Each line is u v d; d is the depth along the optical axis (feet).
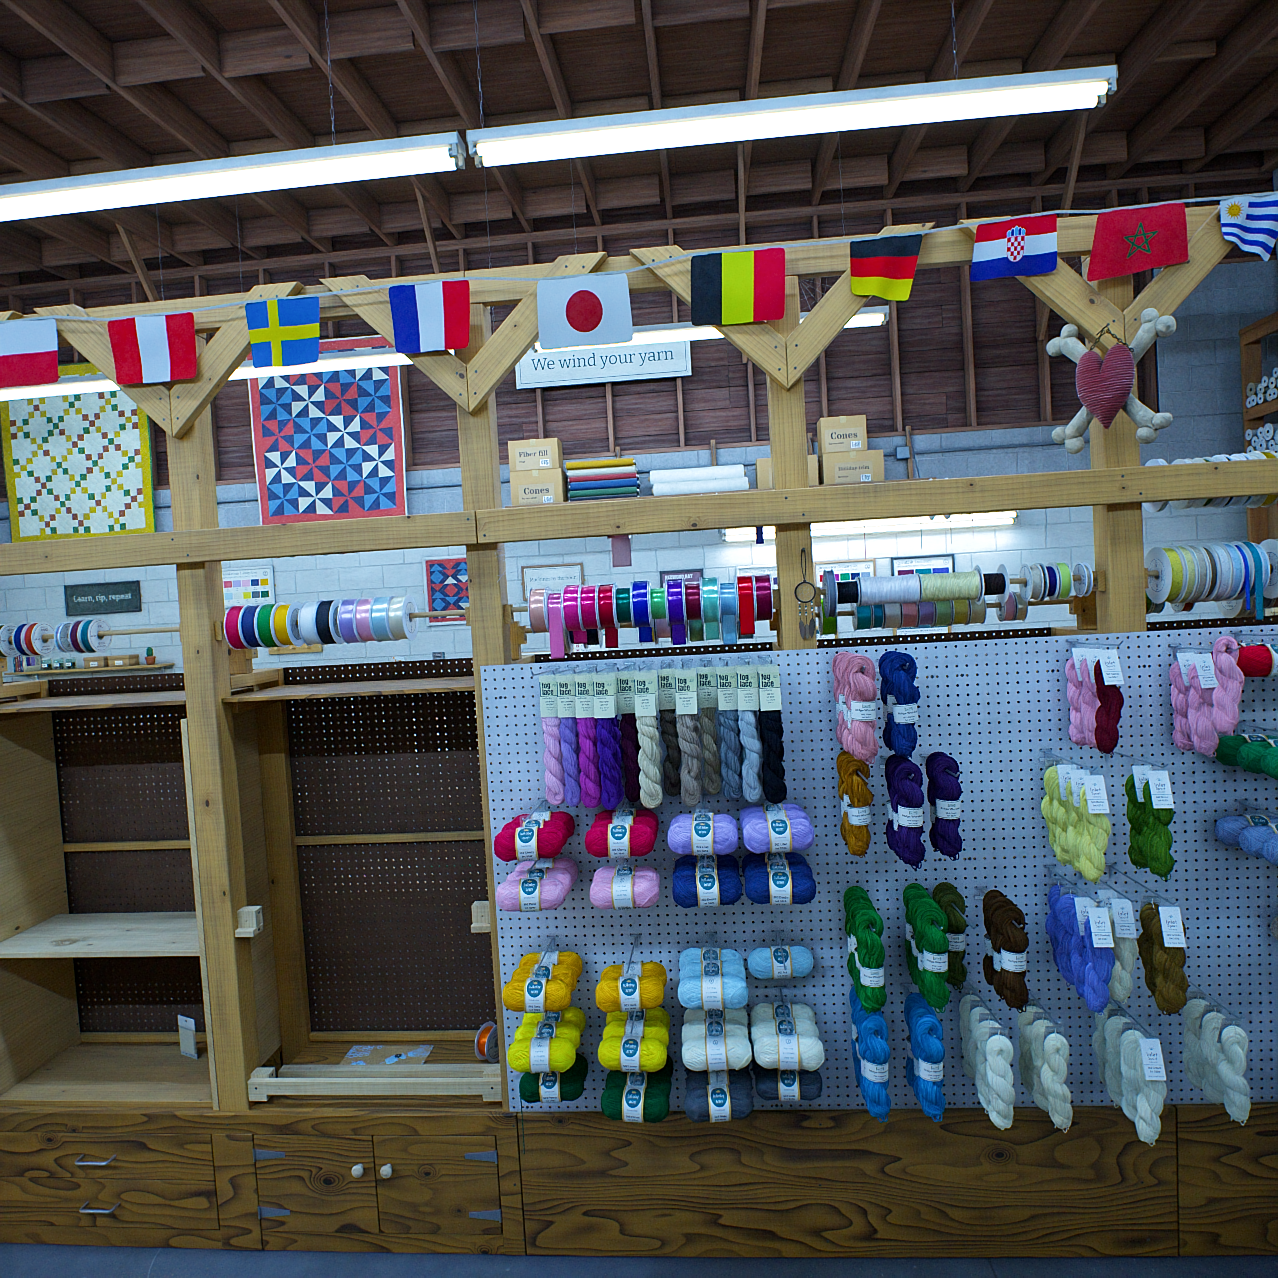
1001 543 23.786
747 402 24.683
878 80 18.733
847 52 17.530
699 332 19.372
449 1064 8.662
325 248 24.903
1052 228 7.020
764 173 22.765
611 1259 7.791
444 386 7.555
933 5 16.366
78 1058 9.155
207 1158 8.113
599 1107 7.811
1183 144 21.981
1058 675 7.316
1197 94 18.999
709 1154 7.697
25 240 23.967
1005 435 23.661
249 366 20.309
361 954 9.370
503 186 21.440
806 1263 7.608
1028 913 7.417
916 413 24.297
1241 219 6.887
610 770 7.013
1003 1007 7.467
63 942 8.520
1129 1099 6.667
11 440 25.706
